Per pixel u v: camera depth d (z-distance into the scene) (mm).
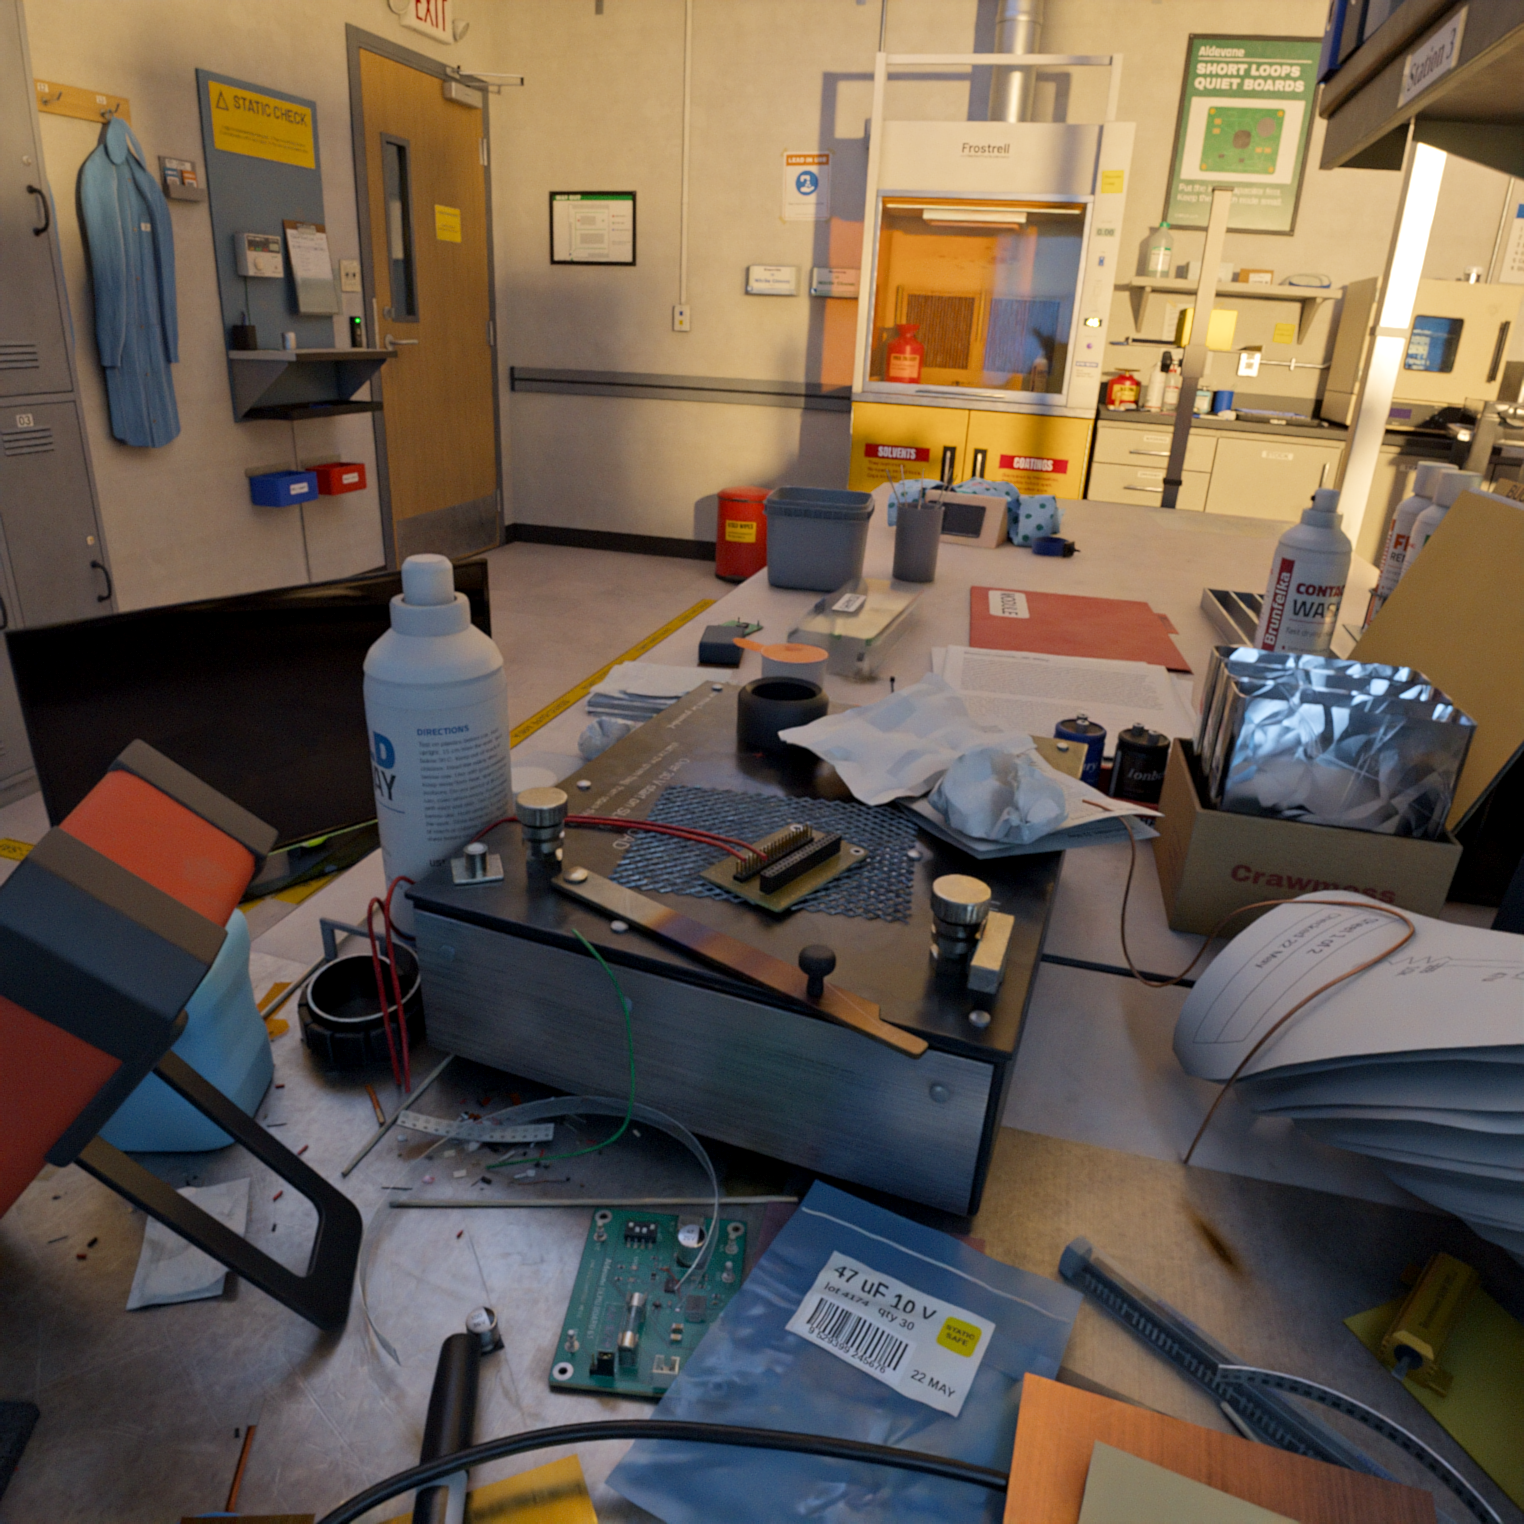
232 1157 383
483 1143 398
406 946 479
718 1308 331
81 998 230
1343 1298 344
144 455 3141
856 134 4338
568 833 461
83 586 2497
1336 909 419
